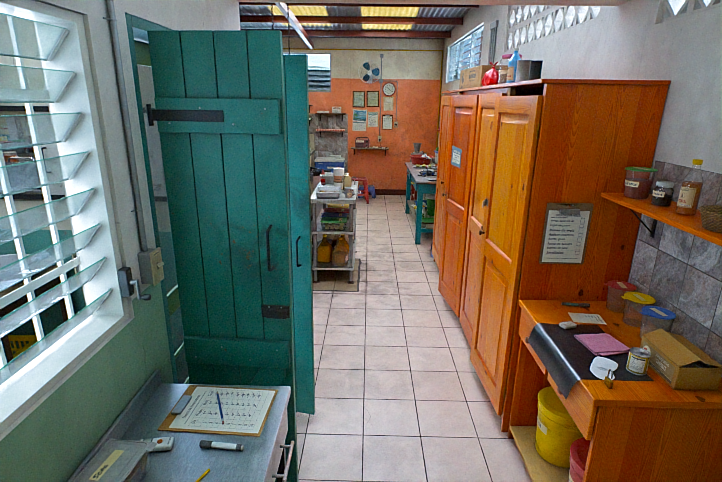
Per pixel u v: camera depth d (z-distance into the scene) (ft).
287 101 7.174
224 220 5.229
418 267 17.108
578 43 9.635
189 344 5.698
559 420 7.139
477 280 10.370
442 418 8.965
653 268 6.899
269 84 4.725
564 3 7.983
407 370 10.549
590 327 6.733
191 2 6.091
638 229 7.350
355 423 8.793
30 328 9.807
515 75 9.450
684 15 6.510
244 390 5.147
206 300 5.587
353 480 7.473
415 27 24.266
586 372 5.593
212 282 5.485
